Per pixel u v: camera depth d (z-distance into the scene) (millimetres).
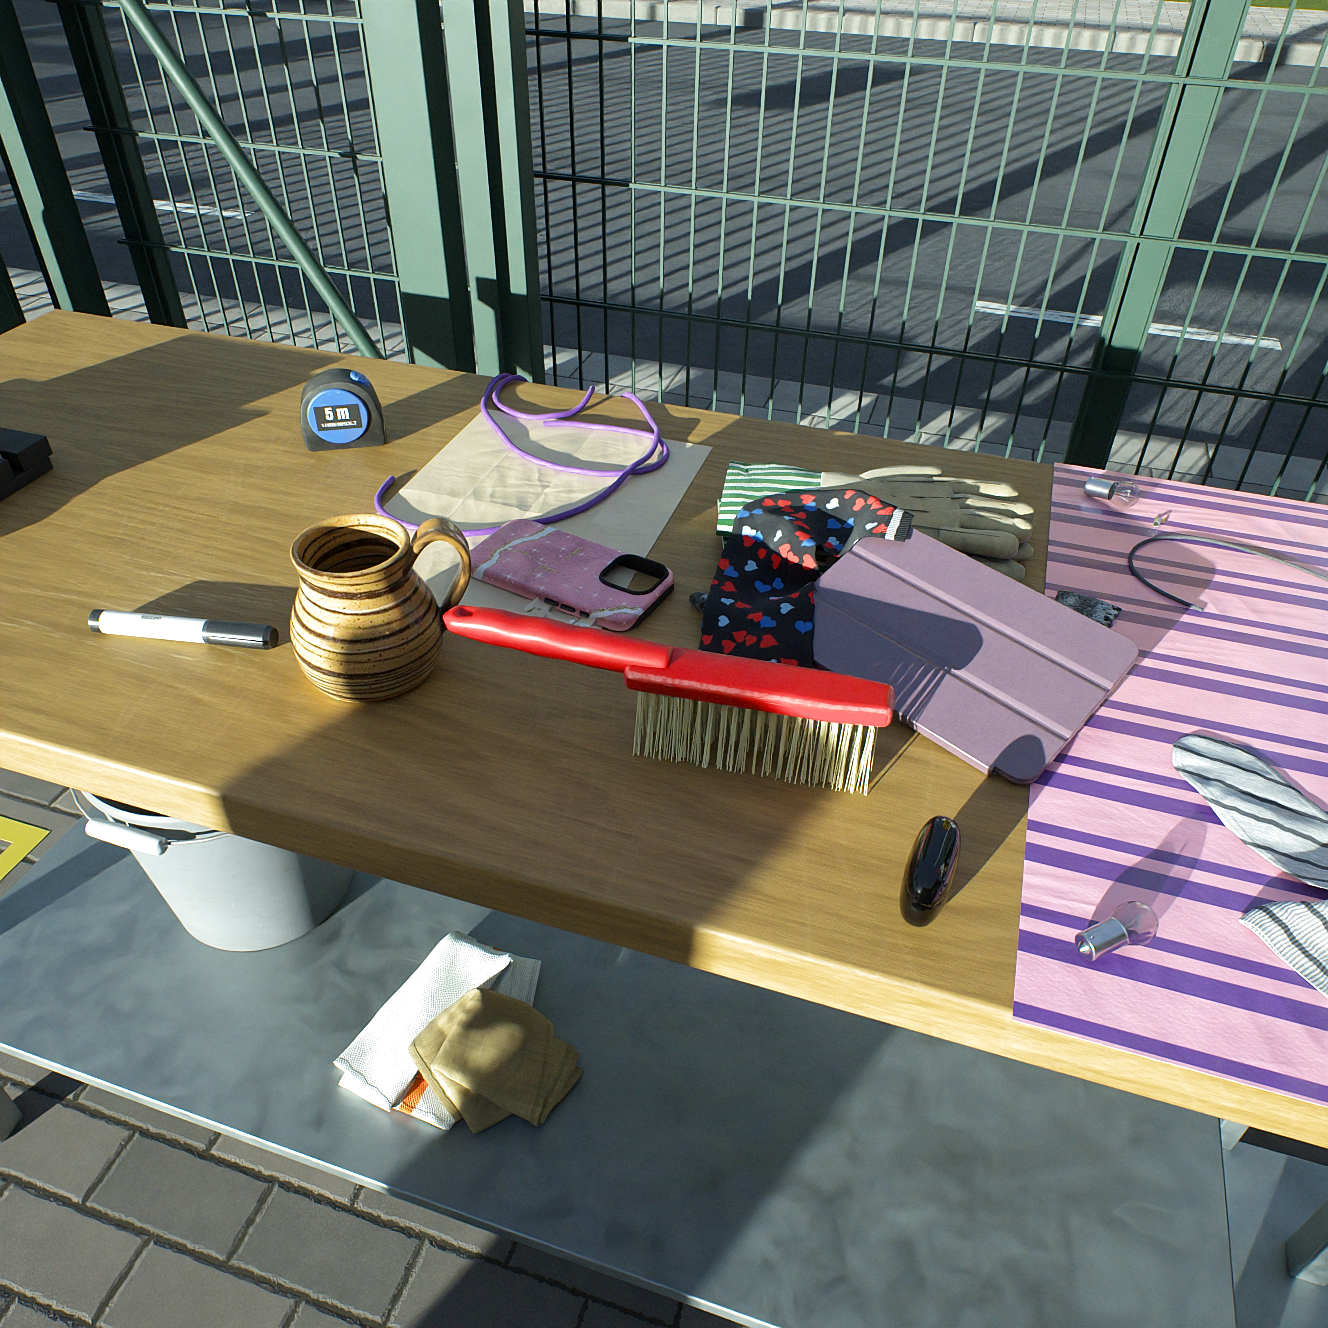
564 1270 1247
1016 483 941
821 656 720
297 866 1145
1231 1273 955
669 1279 946
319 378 945
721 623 755
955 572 752
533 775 654
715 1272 951
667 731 661
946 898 557
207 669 729
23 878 1287
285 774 652
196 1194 1309
